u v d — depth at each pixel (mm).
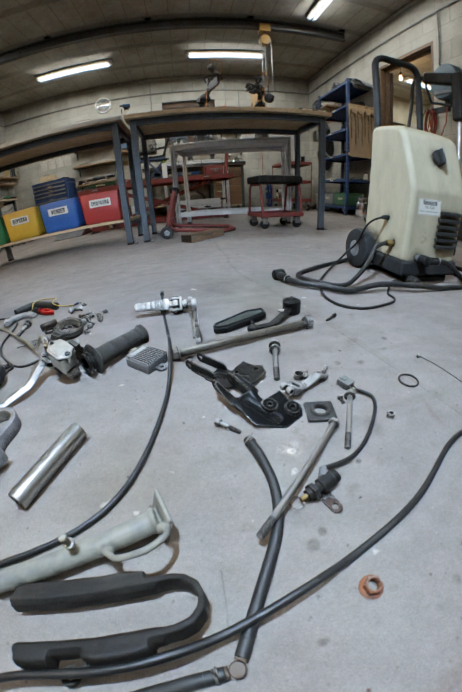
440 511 213
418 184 661
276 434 327
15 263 1861
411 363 434
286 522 230
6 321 669
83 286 963
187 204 2738
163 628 132
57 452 279
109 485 268
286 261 1079
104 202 1660
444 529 196
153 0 1760
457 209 710
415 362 435
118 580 168
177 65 3422
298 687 113
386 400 362
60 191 4122
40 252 2228
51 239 3523
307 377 413
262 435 327
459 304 657
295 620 155
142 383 429
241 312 607
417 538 196
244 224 2426
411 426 315
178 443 321
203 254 1278
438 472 251
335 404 365
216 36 2648
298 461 290
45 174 4271
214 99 4176
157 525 204
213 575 190
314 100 4180
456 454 266
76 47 2325
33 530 213
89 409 377
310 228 2053
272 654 135
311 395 385
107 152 4342
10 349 556
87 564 192
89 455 303
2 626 130
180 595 175
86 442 322
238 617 160
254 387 378
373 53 2409
